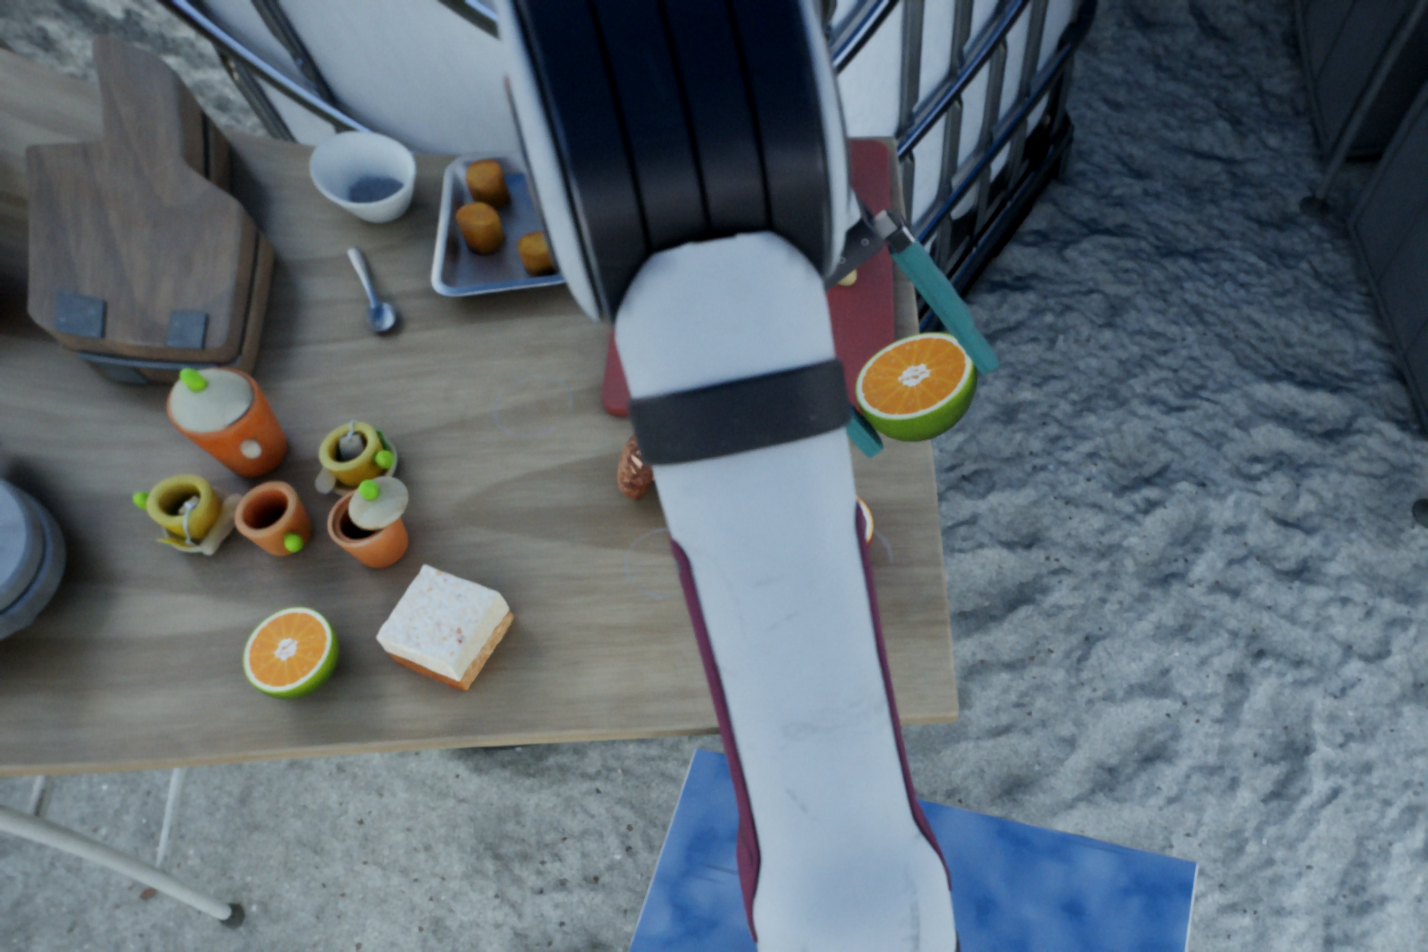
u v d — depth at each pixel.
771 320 0.206
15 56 0.933
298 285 0.884
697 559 0.233
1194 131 2.043
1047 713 1.546
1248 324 1.840
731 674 0.247
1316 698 1.567
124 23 1.985
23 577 0.728
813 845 0.266
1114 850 0.704
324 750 0.727
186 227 0.845
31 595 0.735
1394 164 1.785
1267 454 1.730
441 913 1.414
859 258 0.483
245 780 1.475
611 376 0.832
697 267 0.197
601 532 0.792
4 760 0.714
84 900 1.403
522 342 0.860
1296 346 1.826
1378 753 1.537
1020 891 0.692
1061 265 1.876
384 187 0.917
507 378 0.845
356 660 0.748
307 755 0.732
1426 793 1.517
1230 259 1.903
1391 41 1.838
